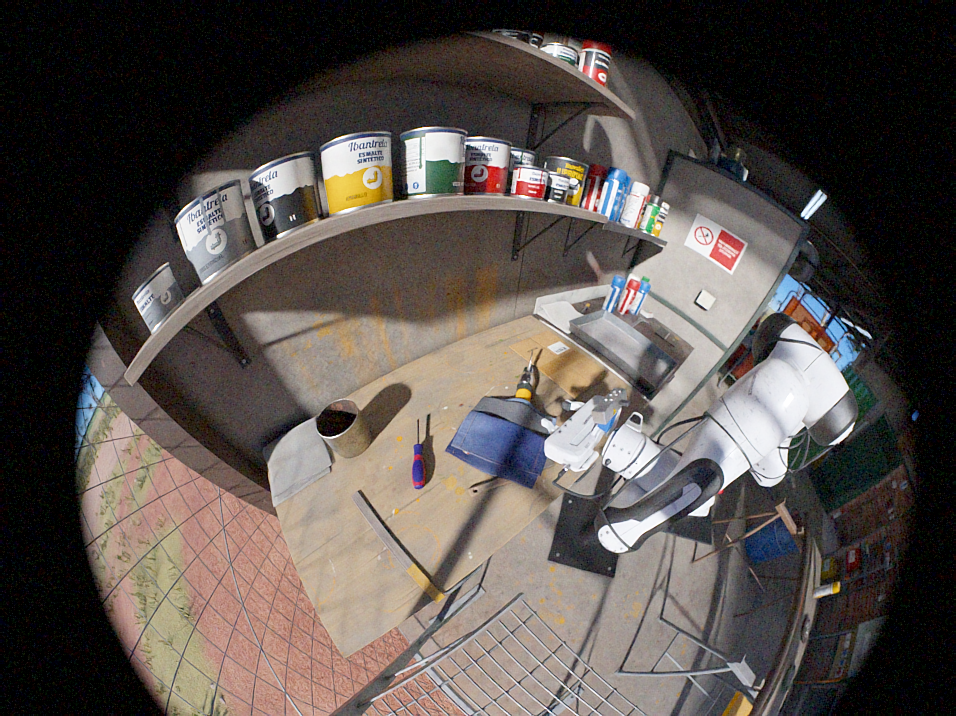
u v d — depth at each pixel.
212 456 0.297
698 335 0.987
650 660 0.969
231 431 0.379
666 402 1.413
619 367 0.786
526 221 0.527
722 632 1.002
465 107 0.147
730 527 1.441
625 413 0.678
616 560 1.291
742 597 1.125
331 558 0.408
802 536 0.612
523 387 0.619
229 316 0.232
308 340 0.421
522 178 0.263
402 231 0.374
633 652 1.007
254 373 0.358
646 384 0.729
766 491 1.665
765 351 0.187
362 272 0.396
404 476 0.519
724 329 0.836
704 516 0.638
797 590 0.446
